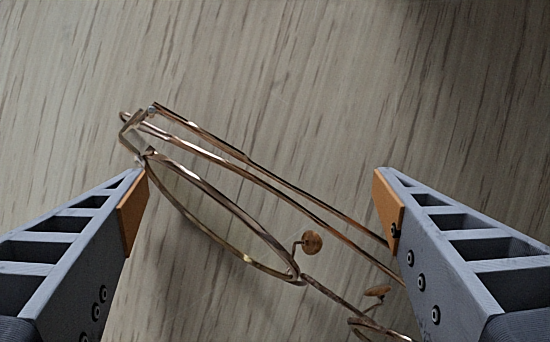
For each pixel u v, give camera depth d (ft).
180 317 0.432
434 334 0.251
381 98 0.428
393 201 0.335
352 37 0.423
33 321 0.184
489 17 0.427
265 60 0.421
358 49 0.424
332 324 0.439
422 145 0.432
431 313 0.258
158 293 0.430
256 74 0.422
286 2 0.419
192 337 0.434
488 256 0.269
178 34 0.417
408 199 0.323
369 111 0.428
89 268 0.257
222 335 0.435
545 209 0.442
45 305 0.196
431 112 0.430
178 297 0.431
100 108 0.418
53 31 0.411
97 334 0.262
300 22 0.420
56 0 0.409
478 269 0.227
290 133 0.426
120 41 0.415
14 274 0.220
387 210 0.352
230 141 0.424
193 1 0.415
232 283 0.432
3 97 0.413
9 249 0.258
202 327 0.434
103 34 0.414
